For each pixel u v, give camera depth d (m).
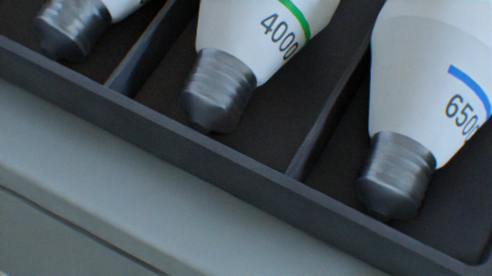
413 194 0.394
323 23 0.440
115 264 0.436
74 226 0.434
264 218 0.416
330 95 0.419
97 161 0.429
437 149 0.400
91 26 0.437
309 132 0.407
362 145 0.434
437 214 0.416
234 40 0.417
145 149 0.428
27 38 0.460
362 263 0.407
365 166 0.401
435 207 0.418
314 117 0.442
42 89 0.436
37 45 0.458
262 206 0.412
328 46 0.465
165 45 0.453
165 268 0.416
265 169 0.393
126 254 0.428
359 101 0.448
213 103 0.411
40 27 0.435
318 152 0.425
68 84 0.417
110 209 0.416
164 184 0.424
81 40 0.435
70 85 0.416
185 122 0.437
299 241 0.411
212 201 0.420
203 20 0.428
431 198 0.420
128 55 0.426
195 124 0.419
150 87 0.447
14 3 0.472
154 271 0.424
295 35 0.427
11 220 0.458
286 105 0.445
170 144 0.414
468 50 0.397
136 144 0.429
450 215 0.416
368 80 0.454
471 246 0.408
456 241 0.409
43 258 0.468
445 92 0.397
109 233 0.420
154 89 0.447
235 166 0.396
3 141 0.433
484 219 0.416
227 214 0.417
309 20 0.429
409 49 0.402
